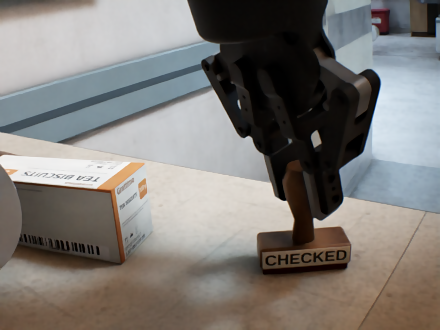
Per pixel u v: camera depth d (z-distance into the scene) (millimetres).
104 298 320
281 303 288
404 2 7985
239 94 295
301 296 291
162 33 1457
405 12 8031
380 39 7663
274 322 272
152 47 1433
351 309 270
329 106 231
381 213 374
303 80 242
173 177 513
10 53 1094
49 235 385
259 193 446
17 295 334
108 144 1353
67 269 362
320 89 255
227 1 230
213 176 501
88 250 371
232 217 408
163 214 432
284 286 304
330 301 281
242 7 228
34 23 1129
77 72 1243
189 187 482
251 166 1935
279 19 227
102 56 1297
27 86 1139
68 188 360
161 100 1456
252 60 275
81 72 1252
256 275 322
